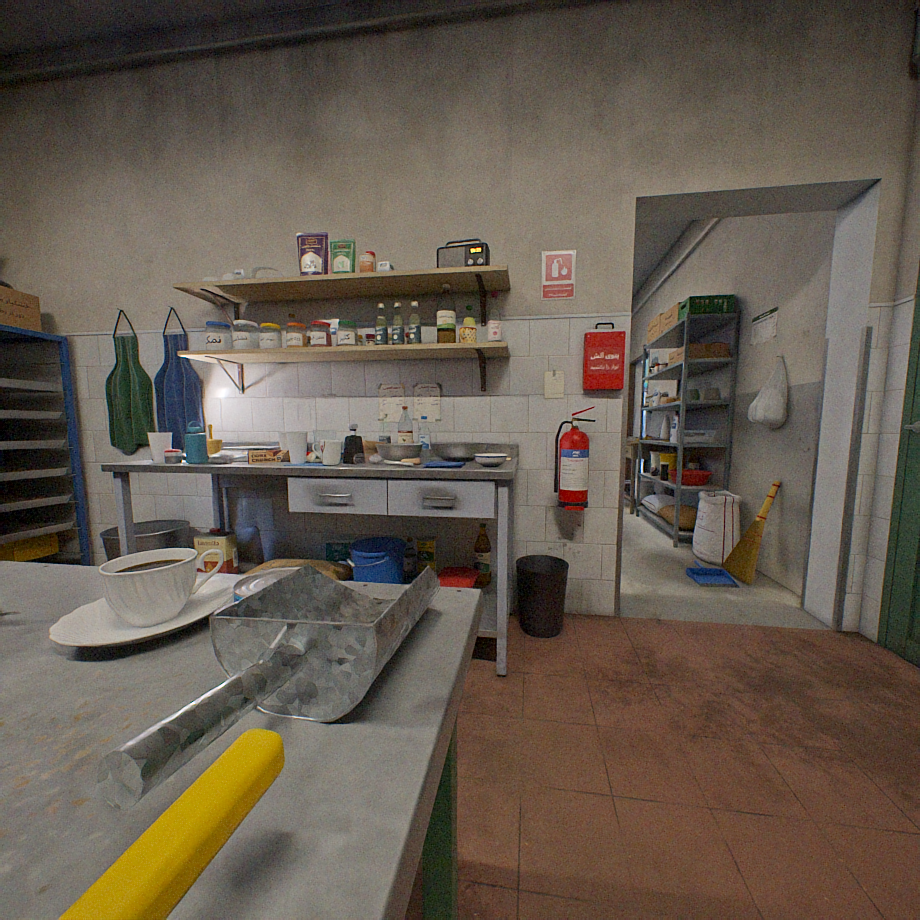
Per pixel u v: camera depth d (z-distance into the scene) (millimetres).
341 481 1531
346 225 2035
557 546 2054
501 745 1210
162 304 2224
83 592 495
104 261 2246
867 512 1836
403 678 325
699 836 941
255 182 2078
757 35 1705
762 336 2716
